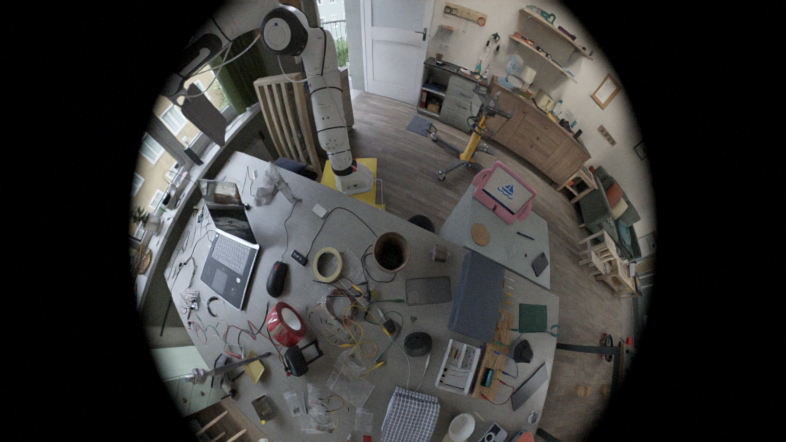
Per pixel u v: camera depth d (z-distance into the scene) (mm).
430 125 1957
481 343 430
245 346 369
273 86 565
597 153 1159
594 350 588
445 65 1457
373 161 885
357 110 2059
